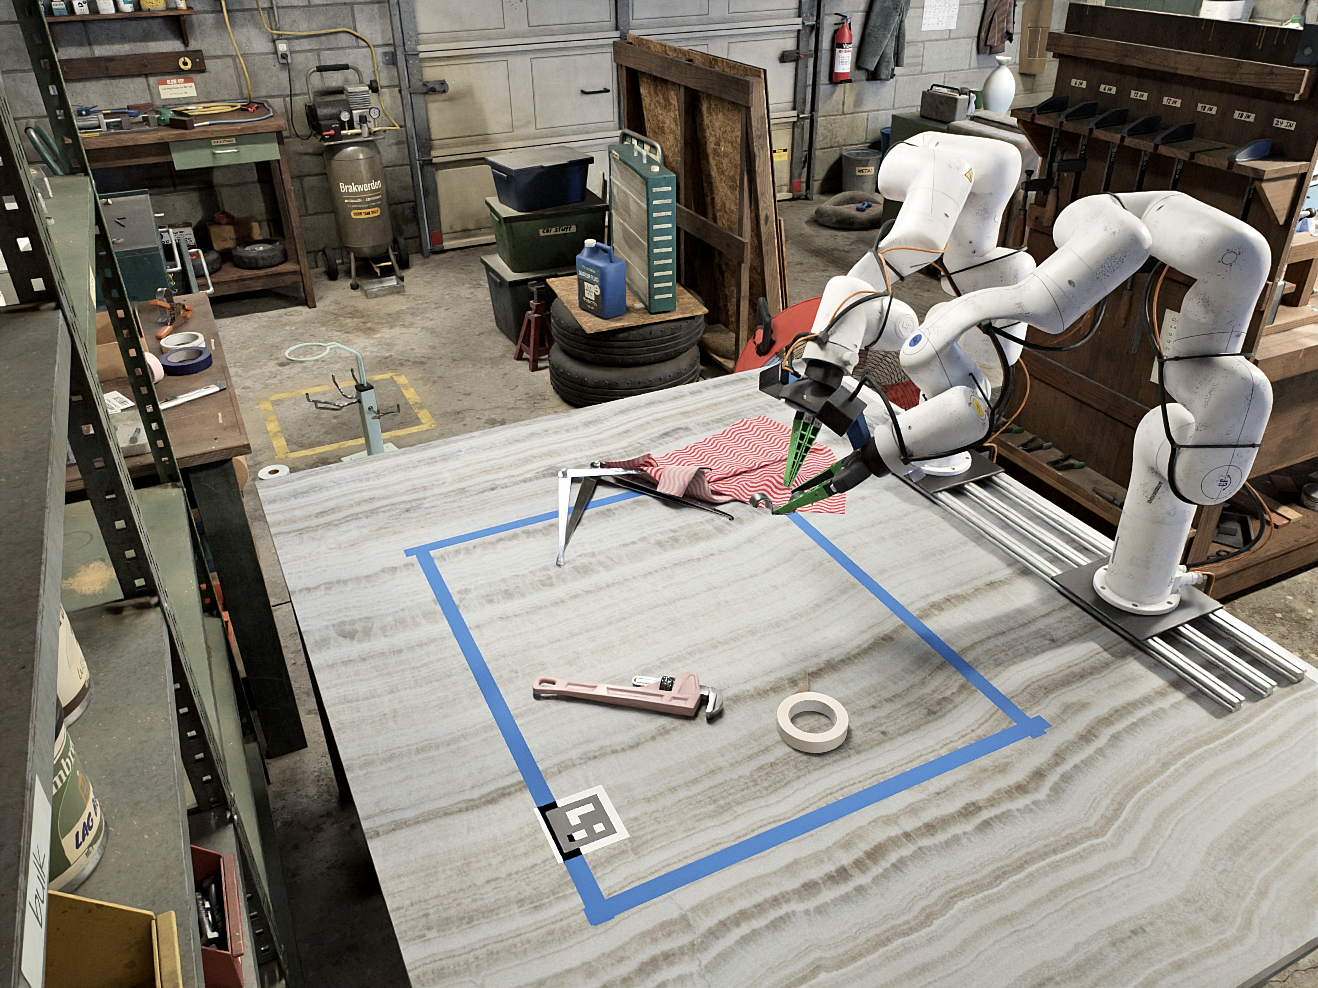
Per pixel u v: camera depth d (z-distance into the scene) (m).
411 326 4.898
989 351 1.758
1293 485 3.200
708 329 4.675
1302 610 2.943
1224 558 1.566
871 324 1.473
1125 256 1.257
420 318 4.987
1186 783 1.293
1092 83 2.521
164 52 4.859
